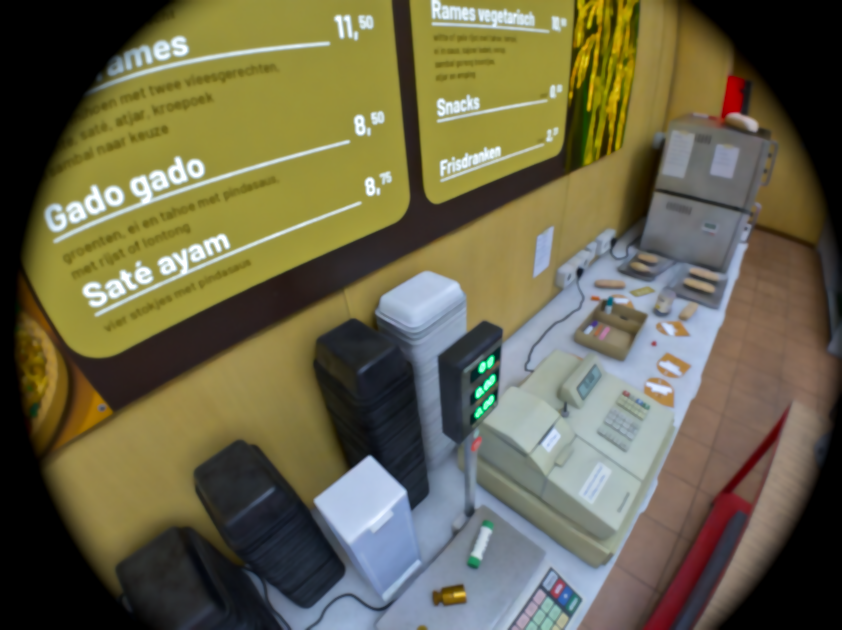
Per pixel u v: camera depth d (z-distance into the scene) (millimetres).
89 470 483
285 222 562
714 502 1637
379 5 518
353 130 583
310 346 730
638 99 1549
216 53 396
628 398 905
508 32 746
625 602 1383
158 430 554
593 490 728
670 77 1815
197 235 472
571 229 1500
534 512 827
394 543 645
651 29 1394
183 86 386
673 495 1737
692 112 1864
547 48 869
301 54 472
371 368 614
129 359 465
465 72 707
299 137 523
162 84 368
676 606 1218
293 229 576
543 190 1194
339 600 757
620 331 1424
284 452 787
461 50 675
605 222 1804
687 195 1694
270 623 634
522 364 1321
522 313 1456
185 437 596
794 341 2539
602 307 1542
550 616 658
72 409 423
